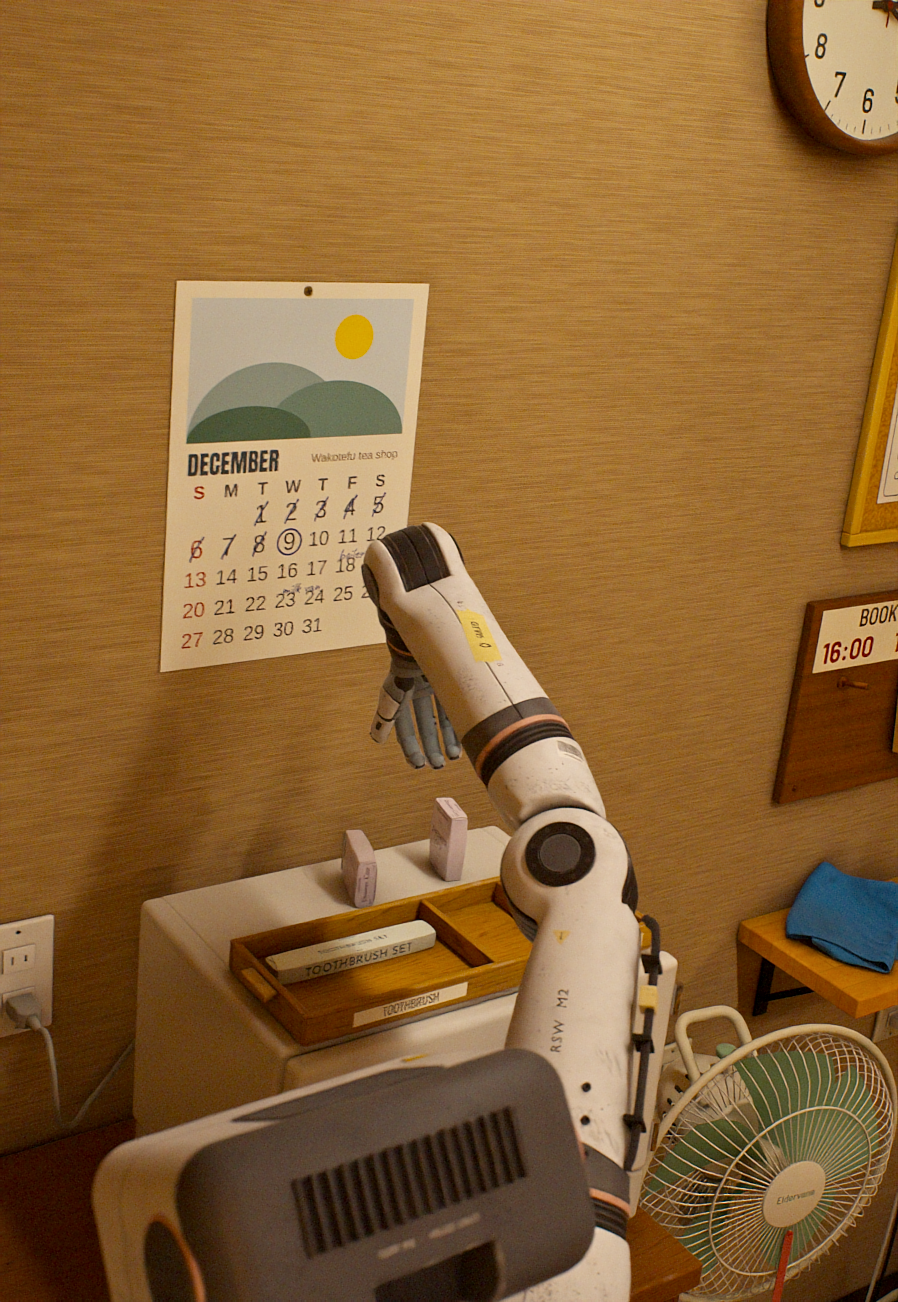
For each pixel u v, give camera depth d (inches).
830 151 69.82
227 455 58.11
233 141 54.41
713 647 75.93
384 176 58.05
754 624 77.02
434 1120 26.67
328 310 58.49
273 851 65.22
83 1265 57.02
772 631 77.91
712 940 83.12
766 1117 71.11
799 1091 68.17
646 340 67.47
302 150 55.93
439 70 57.90
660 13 62.48
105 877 61.12
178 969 55.61
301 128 55.64
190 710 60.82
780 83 66.41
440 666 48.76
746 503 74.02
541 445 66.15
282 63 54.48
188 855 62.93
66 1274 56.53
